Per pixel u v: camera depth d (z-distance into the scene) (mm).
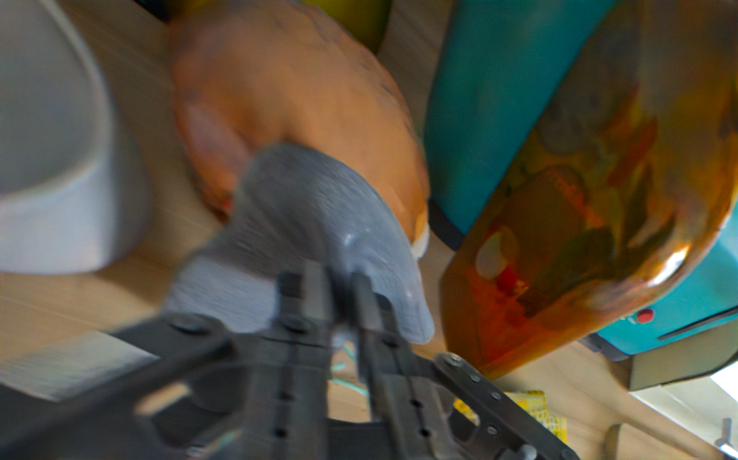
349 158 105
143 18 134
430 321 150
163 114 138
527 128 133
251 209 87
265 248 94
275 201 84
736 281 193
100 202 95
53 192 85
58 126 114
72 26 87
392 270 107
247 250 95
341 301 94
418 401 64
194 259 98
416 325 140
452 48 131
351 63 101
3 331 113
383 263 102
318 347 68
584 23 102
